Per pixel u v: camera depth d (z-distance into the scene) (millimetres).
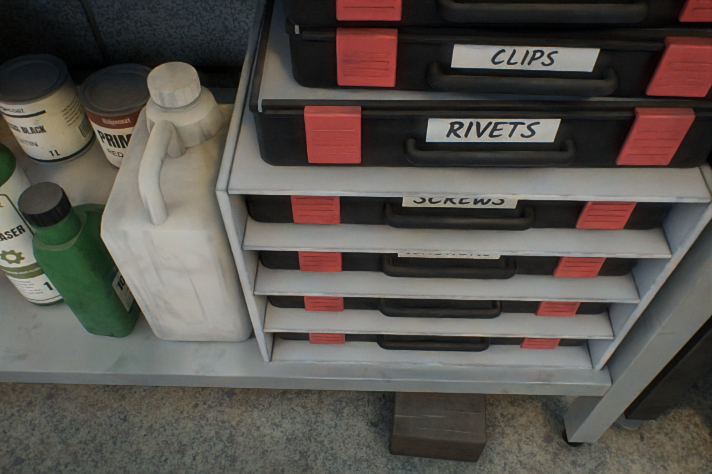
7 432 920
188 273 630
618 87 442
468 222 525
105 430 922
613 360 724
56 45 1063
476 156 464
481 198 490
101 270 663
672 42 401
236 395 956
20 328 768
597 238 556
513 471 884
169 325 720
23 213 581
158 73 618
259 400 951
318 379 729
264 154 493
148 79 613
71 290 671
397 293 611
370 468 887
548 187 491
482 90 424
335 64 439
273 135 473
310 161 480
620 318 654
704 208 495
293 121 462
